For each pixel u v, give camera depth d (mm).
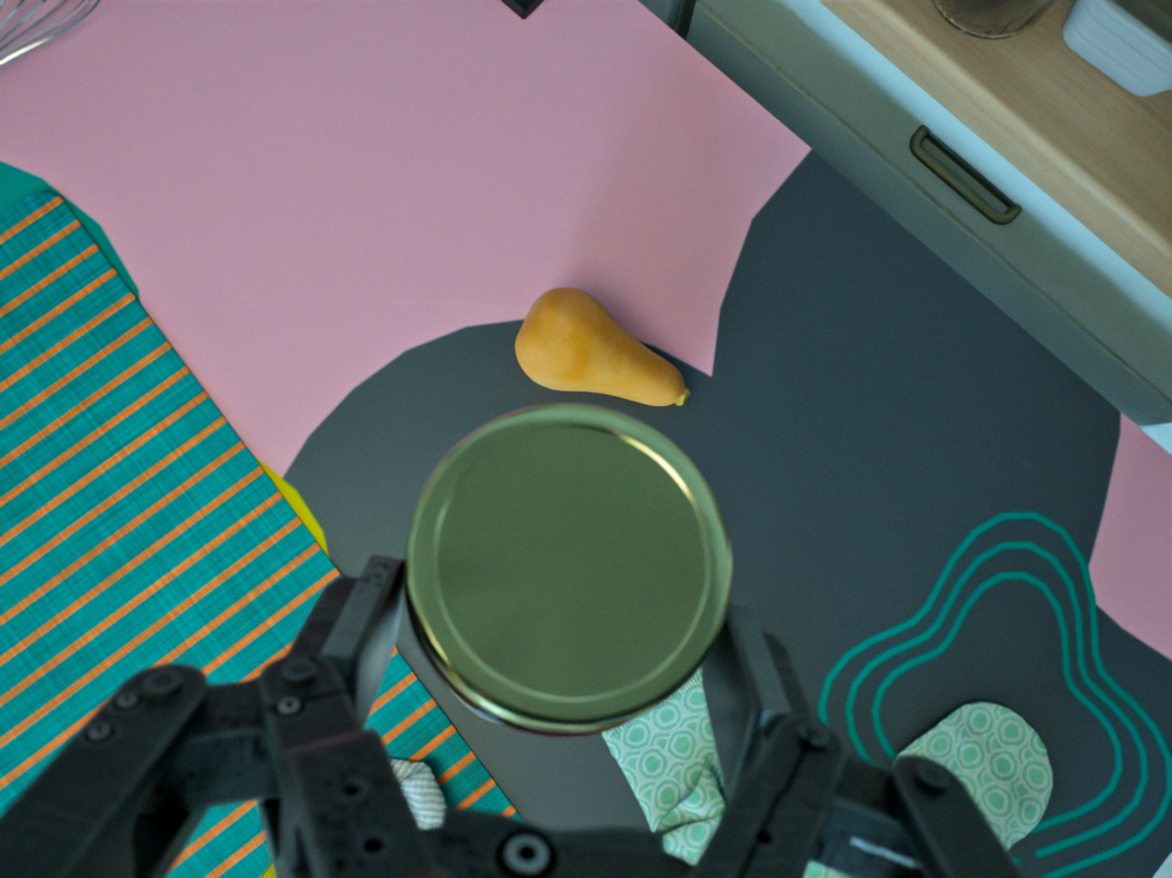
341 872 89
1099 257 583
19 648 517
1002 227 631
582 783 522
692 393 552
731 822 105
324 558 530
